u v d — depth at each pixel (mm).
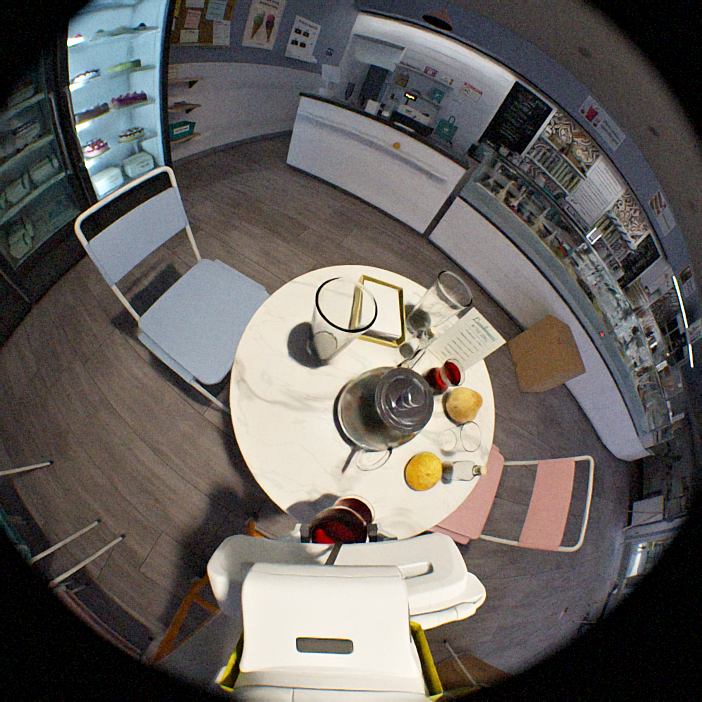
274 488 270
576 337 1535
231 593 64
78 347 724
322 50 2021
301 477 291
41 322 634
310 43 1753
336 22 1624
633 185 1272
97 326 831
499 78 1725
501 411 1382
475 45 1404
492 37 1157
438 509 306
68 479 380
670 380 739
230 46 1051
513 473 1118
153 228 518
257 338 393
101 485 472
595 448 1519
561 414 1598
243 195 1779
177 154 1697
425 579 79
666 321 1874
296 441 321
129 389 774
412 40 1812
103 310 887
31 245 513
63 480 359
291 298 461
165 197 509
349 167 1999
